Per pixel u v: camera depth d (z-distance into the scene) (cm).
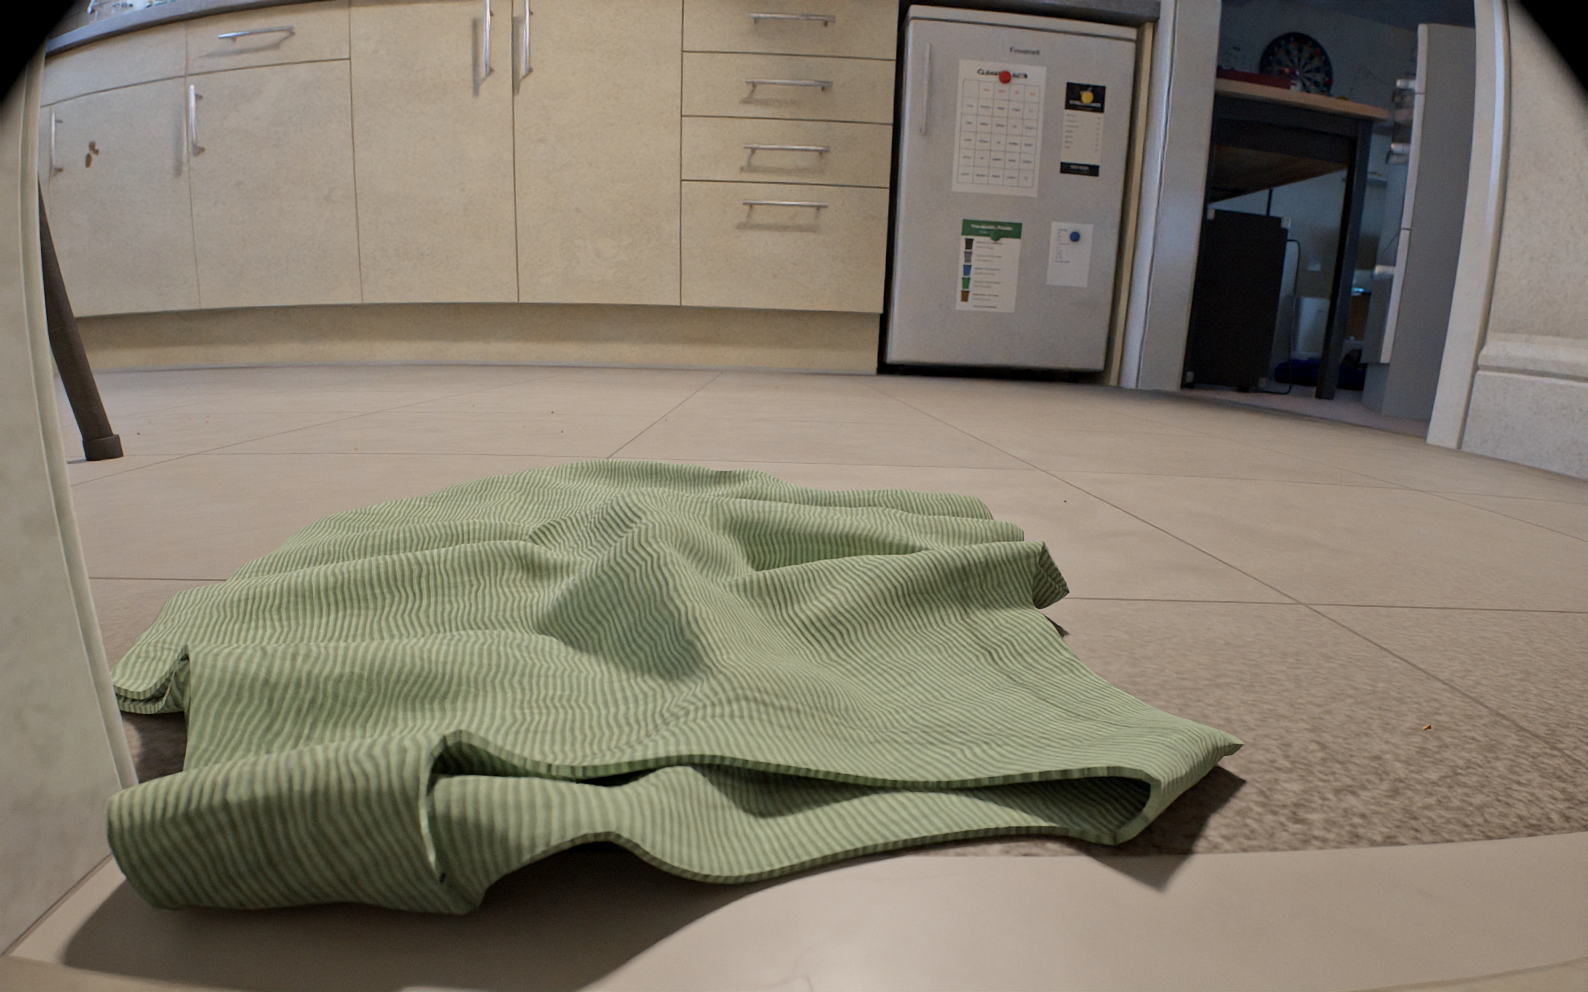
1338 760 17.2
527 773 12.8
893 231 201.3
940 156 187.0
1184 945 11.7
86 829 11.9
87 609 12.5
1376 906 12.4
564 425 74.5
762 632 20.7
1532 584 32.9
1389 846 14.0
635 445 62.6
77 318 197.5
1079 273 196.3
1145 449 72.7
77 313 191.1
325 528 29.4
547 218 190.5
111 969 10.0
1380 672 22.4
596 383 137.4
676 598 19.1
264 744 14.9
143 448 58.1
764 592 22.2
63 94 172.3
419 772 11.0
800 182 189.9
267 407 89.5
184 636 19.4
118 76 172.7
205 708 14.5
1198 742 15.3
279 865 10.9
